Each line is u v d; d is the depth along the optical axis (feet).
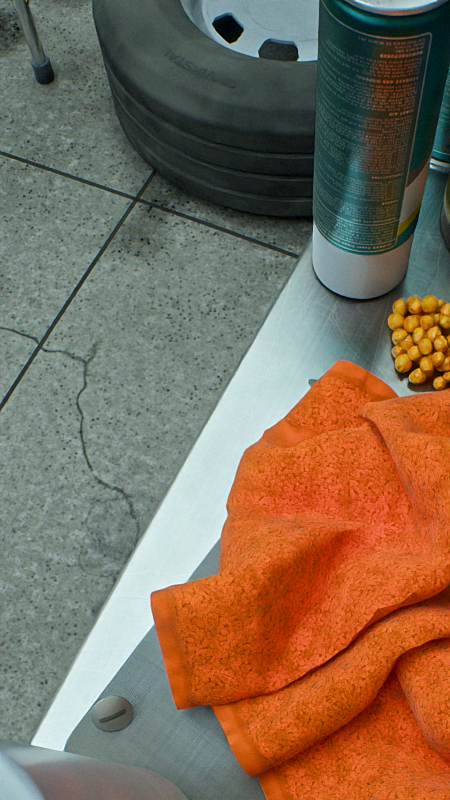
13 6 5.130
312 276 1.602
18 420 4.266
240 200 4.410
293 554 1.247
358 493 1.365
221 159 4.163
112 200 4.649
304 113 3.870
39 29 5.061
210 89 3.906
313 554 1.284
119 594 1.431
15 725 3.827
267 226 4.568
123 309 4.438
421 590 1.227
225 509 1.469
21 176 4.720
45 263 4.539
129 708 1.335
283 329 1.569
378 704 1.338
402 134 1.188
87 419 4.257
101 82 4.913
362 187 1.292
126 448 4.204
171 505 1.474
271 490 1.376
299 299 1.588
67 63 4.967
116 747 1.344
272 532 1.283
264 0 4.357
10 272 4.529
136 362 4.343
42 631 3.949
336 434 1.363
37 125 4.829
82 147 4.769
